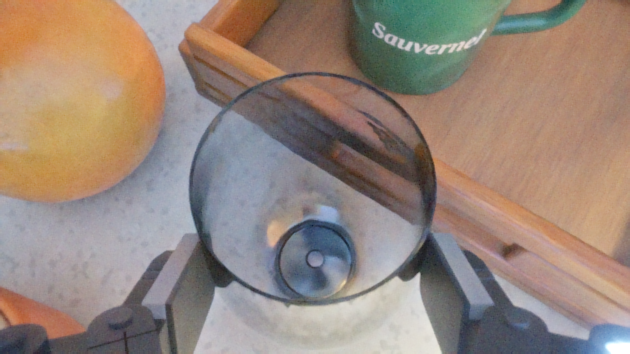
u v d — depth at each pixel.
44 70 0.162
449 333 0.106
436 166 0.179
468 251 0.126
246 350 0.213
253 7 0.247
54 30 0.165
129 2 0.287
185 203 0.239
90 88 0.171
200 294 0.120
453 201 0.183
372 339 0.215
